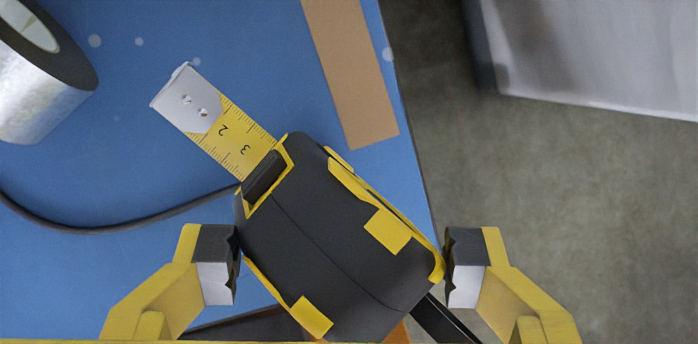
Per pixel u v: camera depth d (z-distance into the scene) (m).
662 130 1.335
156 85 0.482
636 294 1.415
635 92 0.657
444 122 1.307
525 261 1.384
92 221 0.503
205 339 1.042
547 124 1.319
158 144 0.492
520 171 1.339
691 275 1.412
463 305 0.166
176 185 0.500
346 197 0.155
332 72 0.486
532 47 0.913
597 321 1.424
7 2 0.421
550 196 1.354
